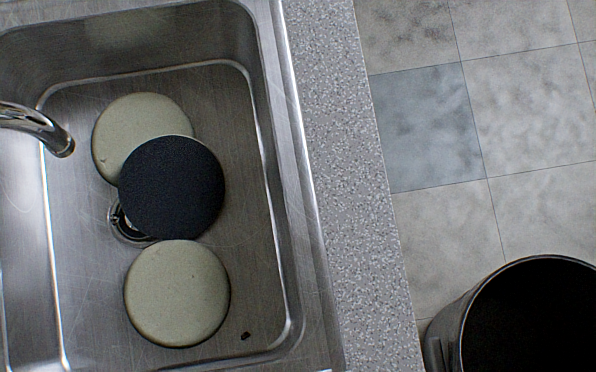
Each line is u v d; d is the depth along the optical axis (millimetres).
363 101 977
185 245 1081
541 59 1959
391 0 1989
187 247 1080
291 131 965
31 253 1037
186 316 1060
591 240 1863
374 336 916
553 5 1990
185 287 1068
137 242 1108
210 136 1143
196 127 1145
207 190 1089
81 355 1075
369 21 1977
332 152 963
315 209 944
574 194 1887
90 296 1092
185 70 1164
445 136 1915
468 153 1906
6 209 979
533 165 1901
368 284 929
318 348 910
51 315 1071
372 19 1978
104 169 1104
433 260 1850
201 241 1110
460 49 1963
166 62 1150
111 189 1125
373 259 935
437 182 1890
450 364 1388
